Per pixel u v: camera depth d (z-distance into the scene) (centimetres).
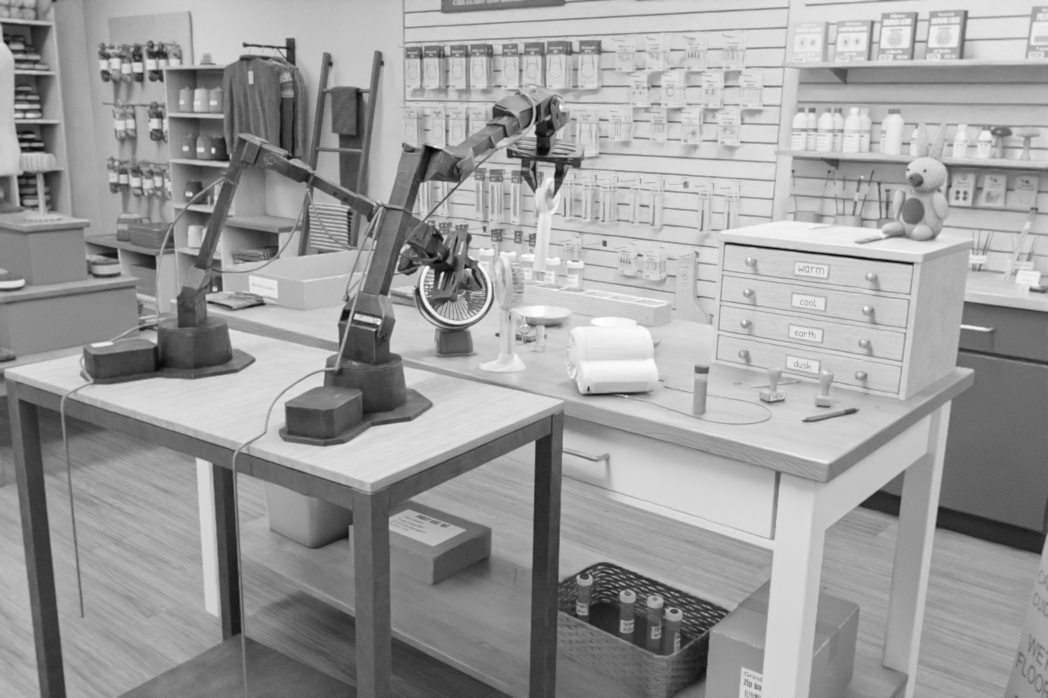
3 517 337.3
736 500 161.4
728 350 199.9
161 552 313.5
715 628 195.4
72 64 736.7
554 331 228.7
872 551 324.7
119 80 695.4
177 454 401.3
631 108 444.0
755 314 194.7
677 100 419.3
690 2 416.8
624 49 435.0
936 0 354.8
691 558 316.9
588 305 247.0
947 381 192.1
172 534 326.7
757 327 194.9
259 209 630.6
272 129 563.3
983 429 323.9
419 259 184.2
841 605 205.6
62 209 723.8
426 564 248.2
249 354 189.5
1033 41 324.1
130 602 281.7
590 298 246.2
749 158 411.8
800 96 393.2
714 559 316.5
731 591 295.4
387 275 156.9
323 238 566.4
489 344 214.7
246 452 142.4
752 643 190.1
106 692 238.5
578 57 457.9
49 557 188.1
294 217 617.3
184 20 651.3
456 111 505.1
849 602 206.9
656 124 434.9
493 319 240.4
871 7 369.8
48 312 375.7
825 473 146.2
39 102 718.2
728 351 200.0
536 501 169.6
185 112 645.7
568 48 453.7
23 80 710.5
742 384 186.9
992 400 320.5
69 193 715.2
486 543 263.9
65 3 725.4
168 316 661.1
